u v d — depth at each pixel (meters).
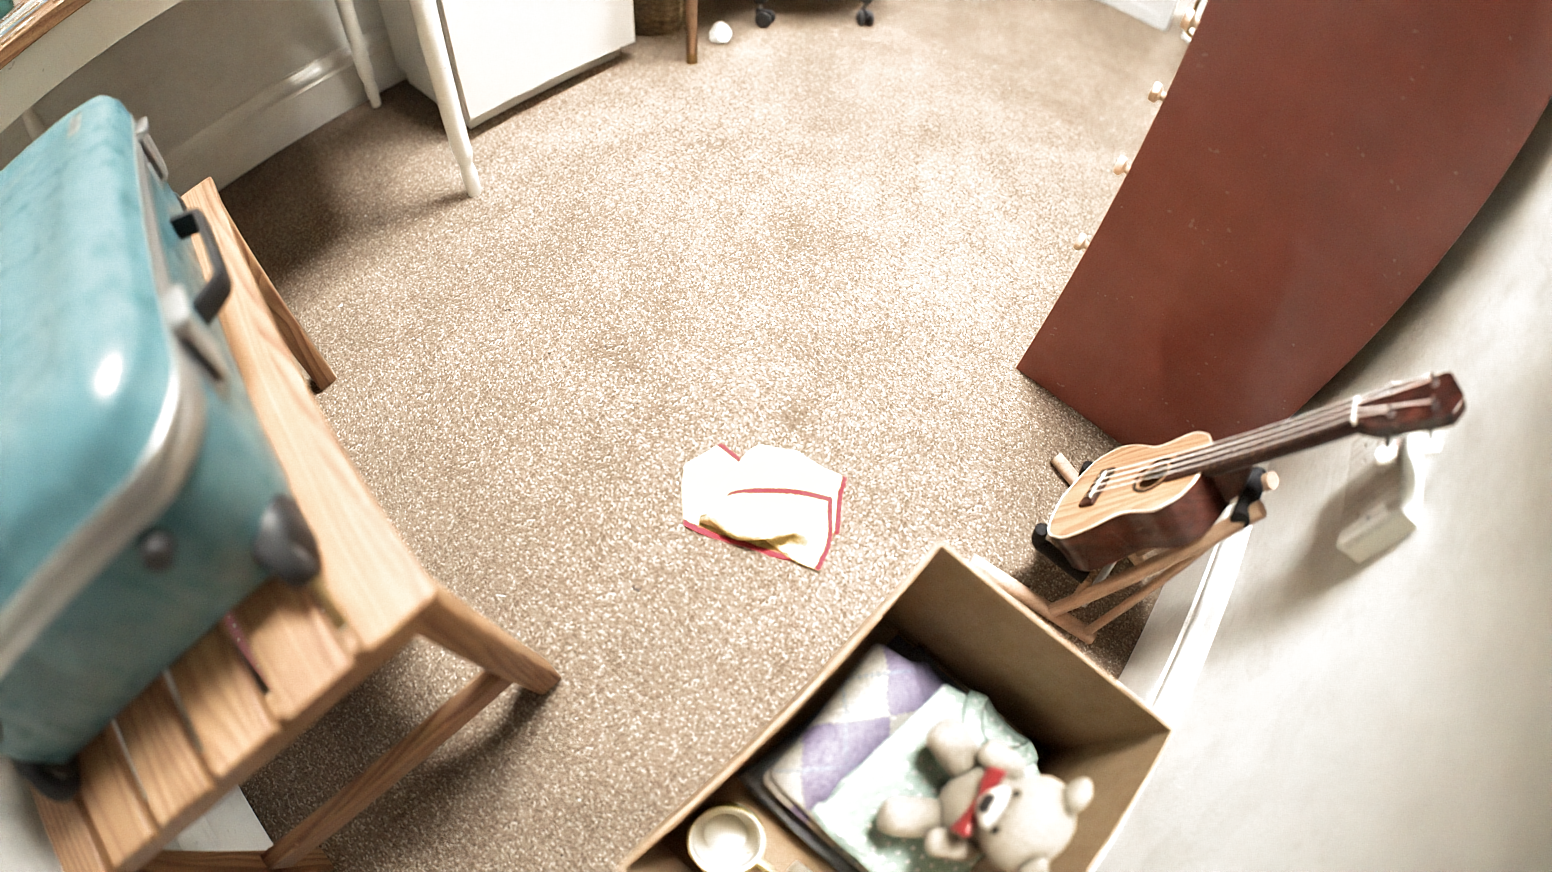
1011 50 1.749
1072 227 1.245
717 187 1.248
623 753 0.644
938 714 0.583
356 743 0.604
